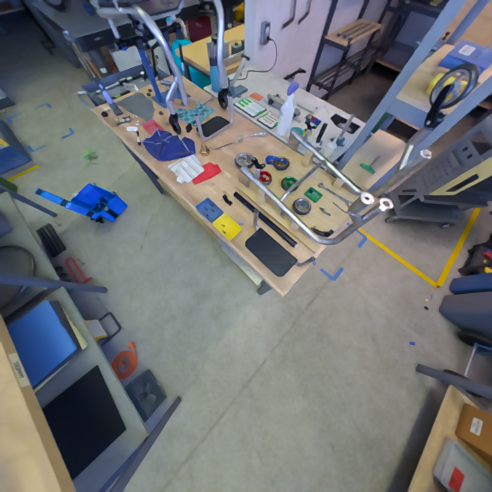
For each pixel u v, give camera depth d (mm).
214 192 884
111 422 870
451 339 1452
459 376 1219
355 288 1599
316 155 864
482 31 1510
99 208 1823
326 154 937
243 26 1809
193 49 1574
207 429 1183
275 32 1400
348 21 1938
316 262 1689
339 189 894
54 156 2140
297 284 1598
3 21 3599
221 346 1382
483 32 1509
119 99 1174
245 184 836
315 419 1221
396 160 990
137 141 1016
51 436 558
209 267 1637
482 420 993
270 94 1162
